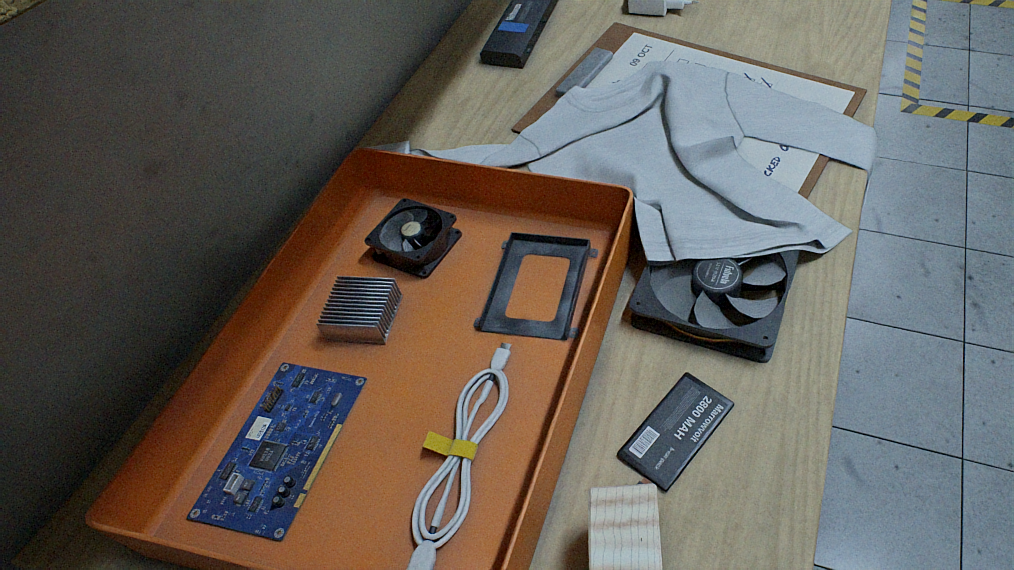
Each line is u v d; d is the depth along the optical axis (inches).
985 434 60.47
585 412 21.68
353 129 30.54
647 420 21.23
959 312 68.37
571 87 31.06
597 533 17.00
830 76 31.59
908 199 77.96
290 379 22.66
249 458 21.02
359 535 19.54
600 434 21.20
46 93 18.46
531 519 18.14
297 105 27.04
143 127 21.11
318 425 21.59
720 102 30.35
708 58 32.53
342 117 29.69
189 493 20.53
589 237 26.05
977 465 58.81
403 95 32.10
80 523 20.28
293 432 21.48
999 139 83.33
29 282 18.99
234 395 22.26
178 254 23.21
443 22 35.71
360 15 29.50
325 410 21.90
